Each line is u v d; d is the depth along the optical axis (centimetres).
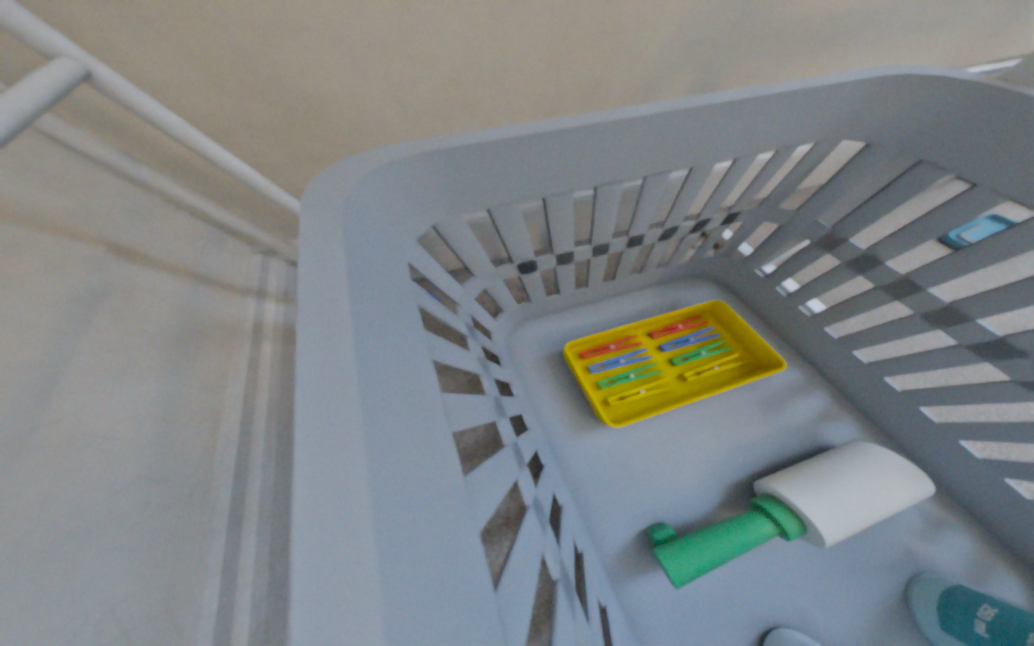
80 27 12.8
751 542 19.5
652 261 30.3
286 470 19.0
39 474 11.0
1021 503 20.4
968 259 18.8
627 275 31.5
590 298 34.0
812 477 21.4
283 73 16.2
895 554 21.7
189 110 16.5
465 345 32.7
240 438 17.7
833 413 27.5
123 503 12.6
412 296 13.1
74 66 9.3
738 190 42.4
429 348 11.9
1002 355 18.9
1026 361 18.2
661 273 33.9
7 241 12.8
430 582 5.8
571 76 21.1
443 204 15.6
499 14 16.6
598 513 23.4
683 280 37.1
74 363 13.1
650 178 18.9
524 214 32.7
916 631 19.5
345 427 6.2
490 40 17.7
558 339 32.5
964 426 21.7
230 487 16.1
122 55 13.9
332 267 8.9
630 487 24.4
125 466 13.2
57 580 10.4
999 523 21.7
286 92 17.1
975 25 28.0
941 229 19.4
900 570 21.2
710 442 26.3
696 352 30.0
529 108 22.4
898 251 21.6
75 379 12.9
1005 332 32.5
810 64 26.5
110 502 12.3
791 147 20.4
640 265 39.2
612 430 27.0
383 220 13.1
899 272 21.9
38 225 13.9
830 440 26.2
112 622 11.1
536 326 33.5
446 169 13.9
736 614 20.1
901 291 22.2
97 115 15.6
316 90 17.4
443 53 17.6
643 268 31.2
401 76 18.0
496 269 22.9
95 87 10.1
